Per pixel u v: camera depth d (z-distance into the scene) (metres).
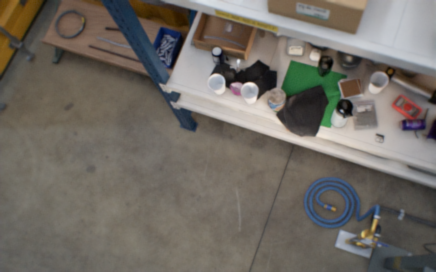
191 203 3.496
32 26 3.995
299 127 2.584
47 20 3.995
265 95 2.659
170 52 3.438
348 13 1.446
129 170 3.604
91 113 3.749
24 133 3.763
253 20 1.620
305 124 2.579
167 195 3.528
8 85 3.881
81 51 3.486
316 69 2.666
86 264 3.462
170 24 3.692
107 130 3.701
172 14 3.515
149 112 3.703
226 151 3.566
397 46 1.531
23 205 3.619
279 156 3.517
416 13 1.552
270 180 3.480
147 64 2.487
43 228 3.560
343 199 3.395
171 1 1.703
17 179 3.675
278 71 2.686
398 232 3.304
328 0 1.421
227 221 3.438
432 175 2.749
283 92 2.535
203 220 3.457
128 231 3.491
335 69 2.656
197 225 3.452
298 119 2.588
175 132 3.642
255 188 3.477
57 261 3.488
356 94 2.577
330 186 3.411
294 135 2.899
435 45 1.519
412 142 2.515
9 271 3.505
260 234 3.393
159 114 3.691
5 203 3.637
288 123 2.596
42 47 3.936
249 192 3.474
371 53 1.553
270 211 3.429
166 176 3.564
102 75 3.820
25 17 3.733
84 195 3.591
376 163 2.809
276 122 2.659
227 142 3.582
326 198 3.409
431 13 1.547
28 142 3.741
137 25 2.129
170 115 3.680
